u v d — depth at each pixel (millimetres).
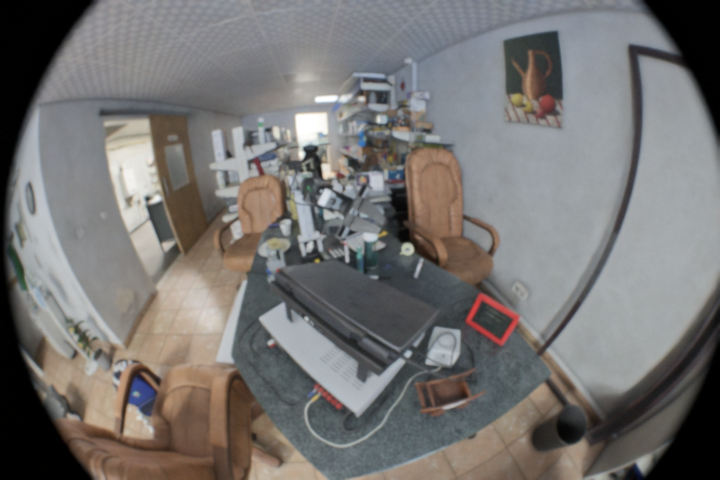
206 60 1094
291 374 493
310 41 1361
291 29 1058
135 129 2540
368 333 390
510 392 390
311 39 1318
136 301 1204
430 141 1879
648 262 351
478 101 1374
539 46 610
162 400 431
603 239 647
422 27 1113
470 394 381
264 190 1841
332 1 747
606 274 628
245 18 708
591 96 482
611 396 377
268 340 591
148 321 1223
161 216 2205
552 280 1034
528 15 510
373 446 321
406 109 2143
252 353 534
